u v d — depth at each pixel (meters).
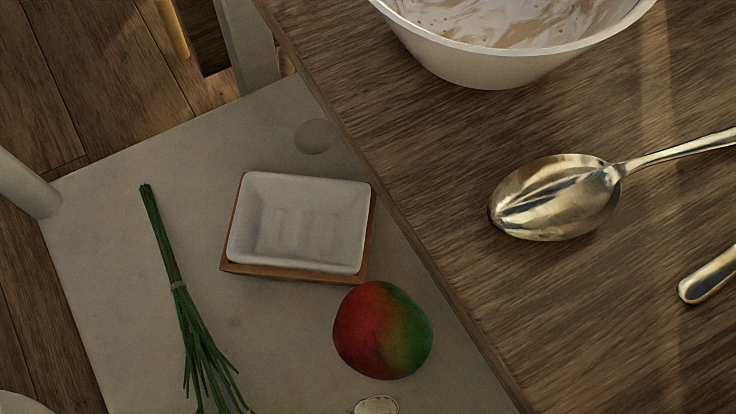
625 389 0.271
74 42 1.343
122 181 0.668
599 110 0.333
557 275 0.294
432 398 0.565
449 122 0.332
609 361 0.276
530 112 0.334
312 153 0.675
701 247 0.299
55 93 1.285
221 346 0.589
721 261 0.292
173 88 1.285
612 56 0.349
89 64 1.316
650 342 0.280
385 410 0.559
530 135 0.328
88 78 1.300
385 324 0.520
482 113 0.334
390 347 0.515
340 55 0.353
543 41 0.346
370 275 0.616
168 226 0.644
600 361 0.276
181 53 1.299
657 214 0.307
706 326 0.282
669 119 0.330
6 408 0.991
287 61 1.127
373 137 0.329
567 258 0.298
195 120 0.700
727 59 0.346
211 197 0.657
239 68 0.772
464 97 0.339
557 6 0.354
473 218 0.308
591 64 0.347
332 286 0.612
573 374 0.274
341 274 0.577
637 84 0.340
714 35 0.354
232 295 0.610
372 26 0.361
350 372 0.576
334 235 0.610
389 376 0.525
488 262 0.297
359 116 0.335
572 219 0.302
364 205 0.595
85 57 1.324
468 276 0.295
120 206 0.655
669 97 0.336
